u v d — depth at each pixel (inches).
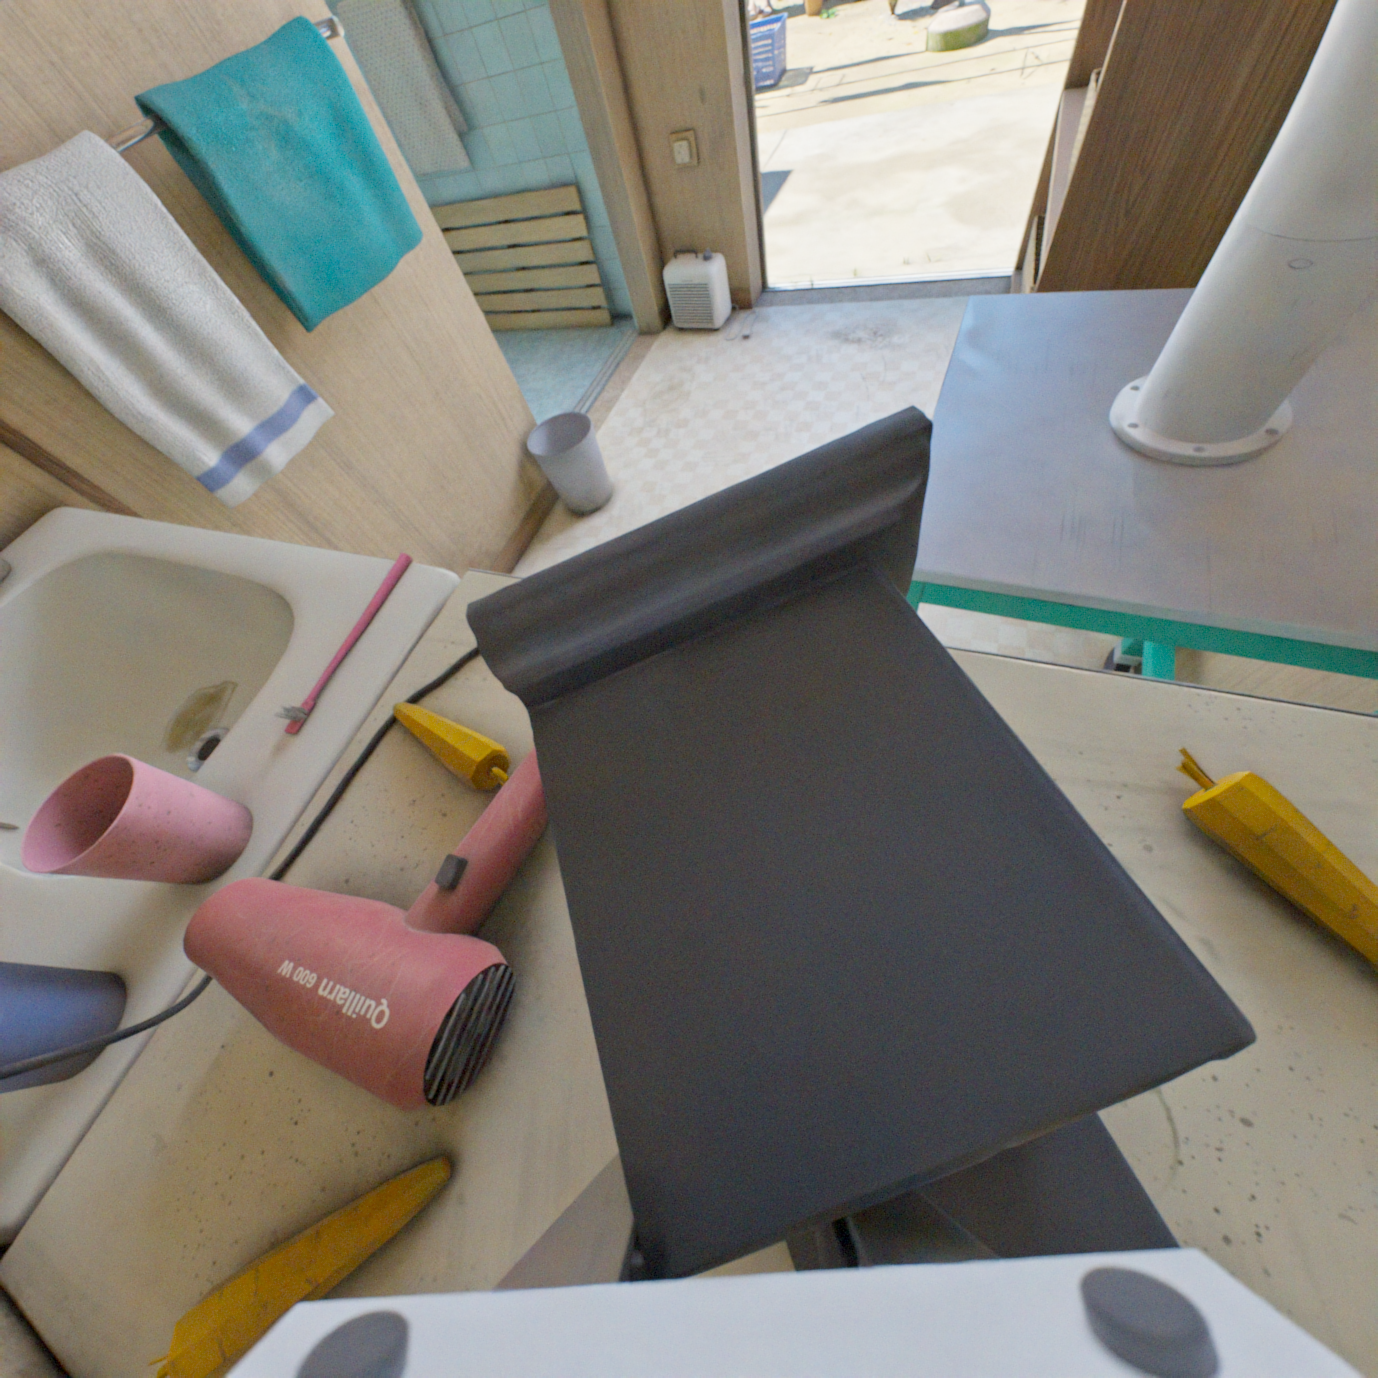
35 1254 10.86
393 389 45.85
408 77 69.10
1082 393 20.42
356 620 18.68
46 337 25.42
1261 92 28.41
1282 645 15.16
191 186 31.78
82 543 26.15
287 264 33.61
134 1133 11.62
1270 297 14.13
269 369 34.29
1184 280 35.72
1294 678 25.52
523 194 78.26
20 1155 11.92
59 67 26.56
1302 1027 8.53
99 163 26.08
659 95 64.92
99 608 27.45
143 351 28.51
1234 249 14.36
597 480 62.86
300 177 33.13
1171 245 34.51
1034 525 17.86
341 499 43.66
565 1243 2.83
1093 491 18.03
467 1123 10.36
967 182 87.97
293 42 32.03
